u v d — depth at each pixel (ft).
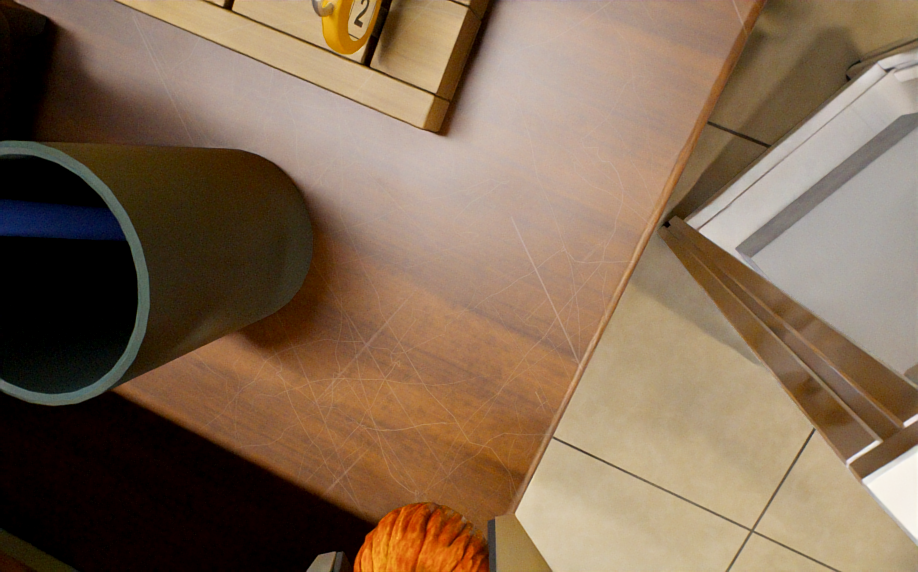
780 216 2.934
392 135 0.761
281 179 0.770
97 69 0.826
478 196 0.753
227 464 0.897
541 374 0.777
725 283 1.912
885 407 0.854
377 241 0.790
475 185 0.752
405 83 0.677
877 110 2.849
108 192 0.499
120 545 0.964
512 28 0.711
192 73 0.800
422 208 0.770
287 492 0.884
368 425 0.839
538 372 0.778
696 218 3.124
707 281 1.979
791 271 2.737
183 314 0.563
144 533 0.950
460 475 0.825
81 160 0.506
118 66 0.819
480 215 0.757
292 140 0.788
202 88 0.801
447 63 0.663
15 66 0.821
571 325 0.758
